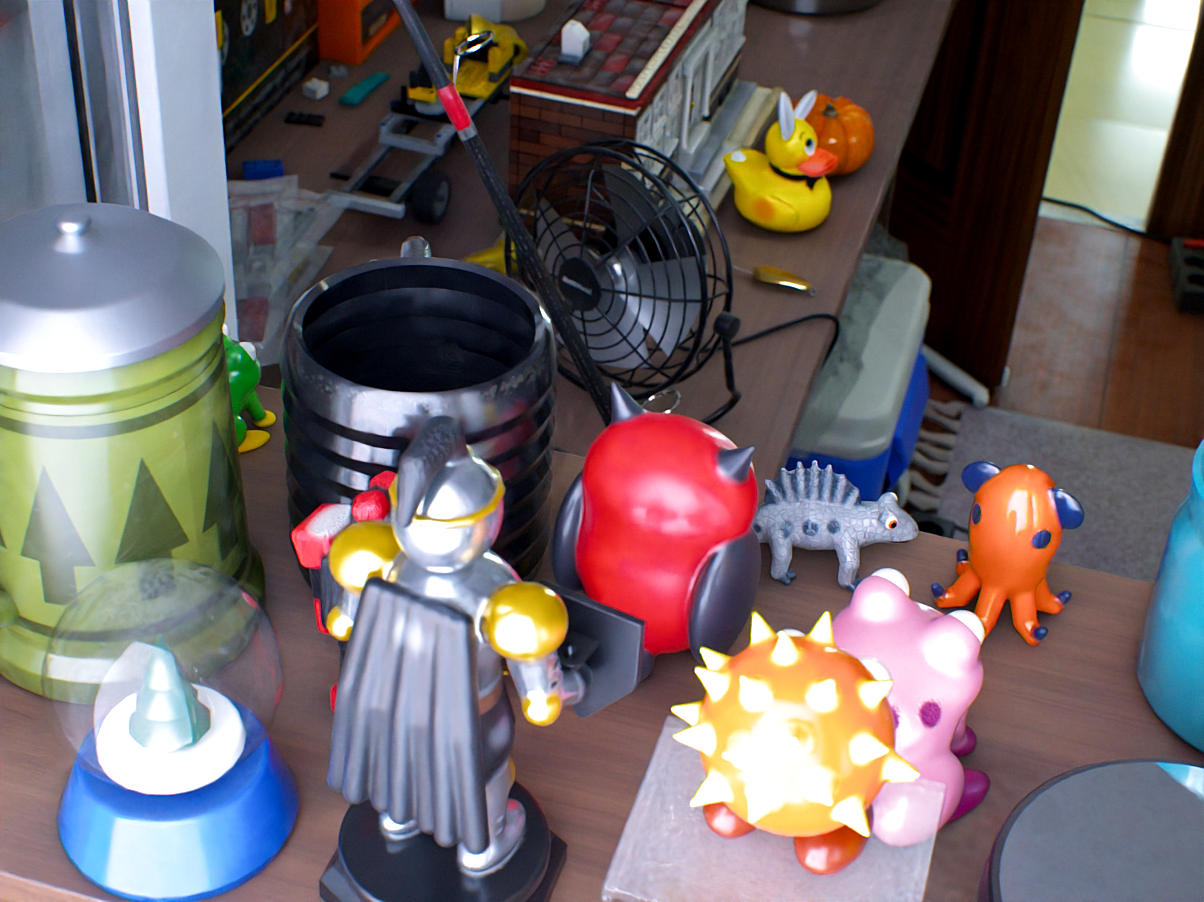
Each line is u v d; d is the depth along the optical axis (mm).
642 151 1410
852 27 1837
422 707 483
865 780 467
